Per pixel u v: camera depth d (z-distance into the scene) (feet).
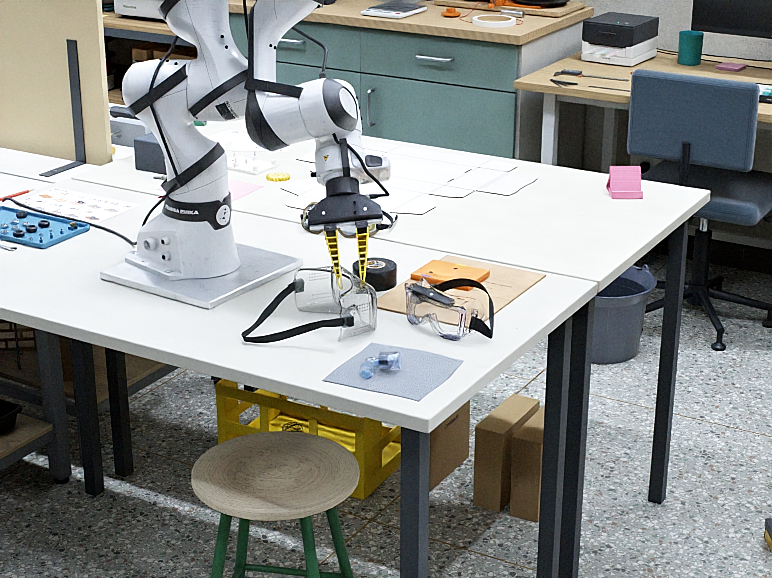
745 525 10.708
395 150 11.121
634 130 13.404
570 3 15.632
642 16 15.023
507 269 8.608
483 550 10.377
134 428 12.205
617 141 16.223
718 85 12.844
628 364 13.493
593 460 11.685
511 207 9.799
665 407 10.703
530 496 10.693
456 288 8.291
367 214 7.844
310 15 15.427
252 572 10.091
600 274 8.570
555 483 8.806
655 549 10.390
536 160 15.261
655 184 10.323
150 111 8.064
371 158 7.914
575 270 8.634
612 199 9.979
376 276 8.249
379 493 11.164
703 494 11.154
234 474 8.362
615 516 10.836
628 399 12.773
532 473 10.616
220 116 8.075
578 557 9.456
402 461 7.036
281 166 10.730
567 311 8.088
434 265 8.554
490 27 14.626
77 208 9.750
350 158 7.891
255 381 7.223
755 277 15.703
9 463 10.704
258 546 10.419
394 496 11.121
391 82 15.257
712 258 16.085
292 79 15.911
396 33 15.030
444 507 10.962
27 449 10.855
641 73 13.195
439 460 11.221
